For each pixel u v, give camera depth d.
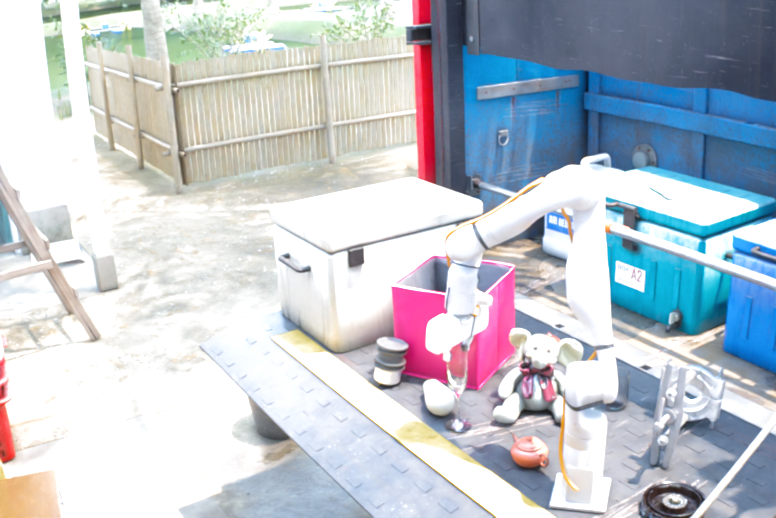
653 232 2.651
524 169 3.449
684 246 2.554
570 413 1.761
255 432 3.574
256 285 5.187
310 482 3.214
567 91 3.461
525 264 3.275
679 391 1.902
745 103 2.840
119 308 4.917
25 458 3.371
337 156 8.352
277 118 7.749
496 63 3.219
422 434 2.146
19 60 5.519
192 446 3.474
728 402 2.213
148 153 8.284
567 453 1.806
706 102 2.975
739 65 2.088
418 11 3.098
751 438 2.035
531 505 1.840
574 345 2.221
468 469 1.988
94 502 3.085
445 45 3.035
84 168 4.901
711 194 2.733
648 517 1.763
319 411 2.317
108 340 4.495
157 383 4.015
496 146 3.334
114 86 8.966
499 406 2.272
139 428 3.616
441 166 3.240
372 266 2.584
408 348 2.431
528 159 3.446
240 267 5.498
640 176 2.973
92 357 4.299
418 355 2.421
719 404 2.066
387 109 8.375
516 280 3.124
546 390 2.191
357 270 2.558
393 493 1.961
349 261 2.526
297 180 7.539
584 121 3.562
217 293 5.088
